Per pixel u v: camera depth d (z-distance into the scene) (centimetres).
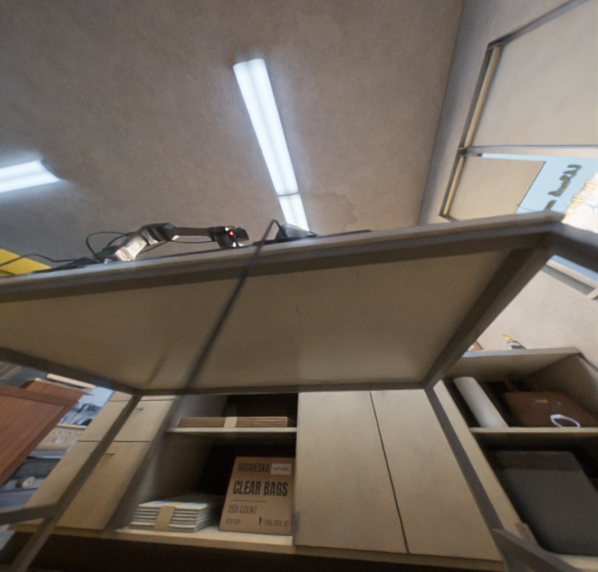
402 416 95.1
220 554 73.3
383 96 173.6
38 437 160.1
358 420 96.5
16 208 258.6
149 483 97.1
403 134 193.8
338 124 188.7
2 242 301.2
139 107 181.4
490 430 88.5
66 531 81.4
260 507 85.1
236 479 93.7
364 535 68.3
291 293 44.3
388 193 237.3
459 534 65.6
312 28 146.6
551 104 103.5
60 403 174.9
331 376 89.7
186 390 10.9
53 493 91.1
